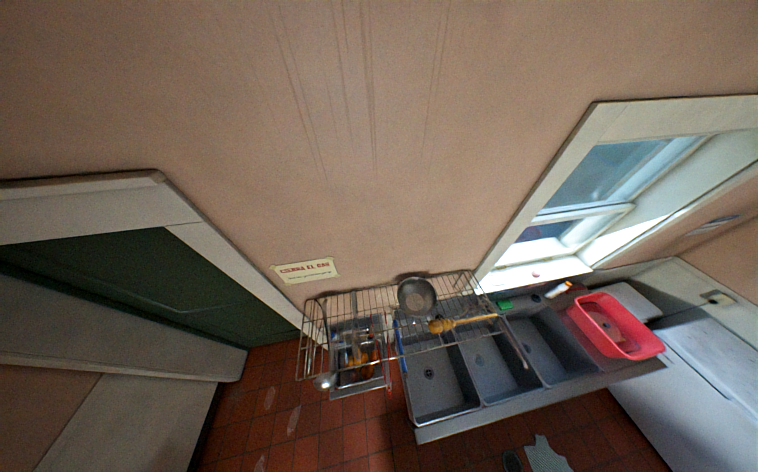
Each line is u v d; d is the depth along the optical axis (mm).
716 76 433
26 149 294
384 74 312
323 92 314
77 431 899
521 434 1528
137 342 1065
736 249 1303
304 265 658
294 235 544
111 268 840
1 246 657
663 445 1397
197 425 1458
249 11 239
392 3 257
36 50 229
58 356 799
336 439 1510
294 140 359
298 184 428
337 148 386
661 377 1359
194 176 372
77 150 307
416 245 706
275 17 246
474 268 966
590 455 1449
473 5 273
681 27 346
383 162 429
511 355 1305
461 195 557
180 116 301
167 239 785
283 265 635
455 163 469
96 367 918
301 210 483
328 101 324
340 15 256
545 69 353
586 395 1697
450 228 668
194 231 448
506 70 342
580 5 296
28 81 246
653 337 1131
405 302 821
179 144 328
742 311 1313
